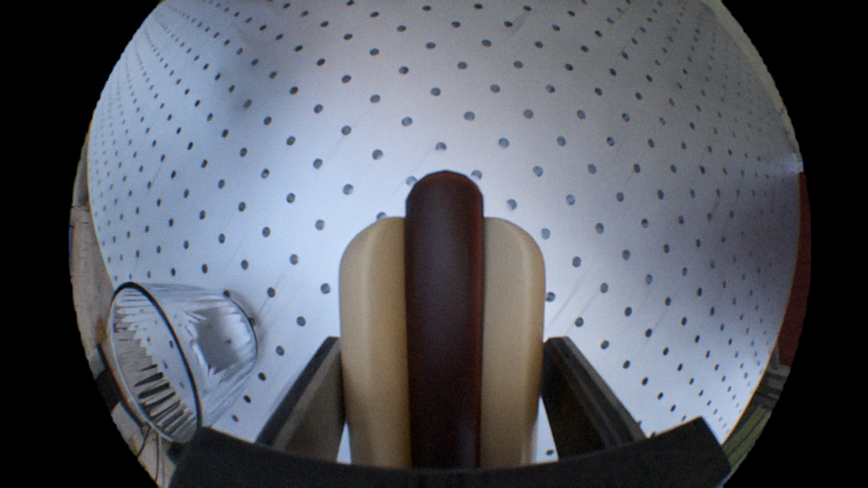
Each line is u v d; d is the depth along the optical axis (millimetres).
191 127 173
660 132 179
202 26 175
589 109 178
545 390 94
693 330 176
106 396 157
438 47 177
